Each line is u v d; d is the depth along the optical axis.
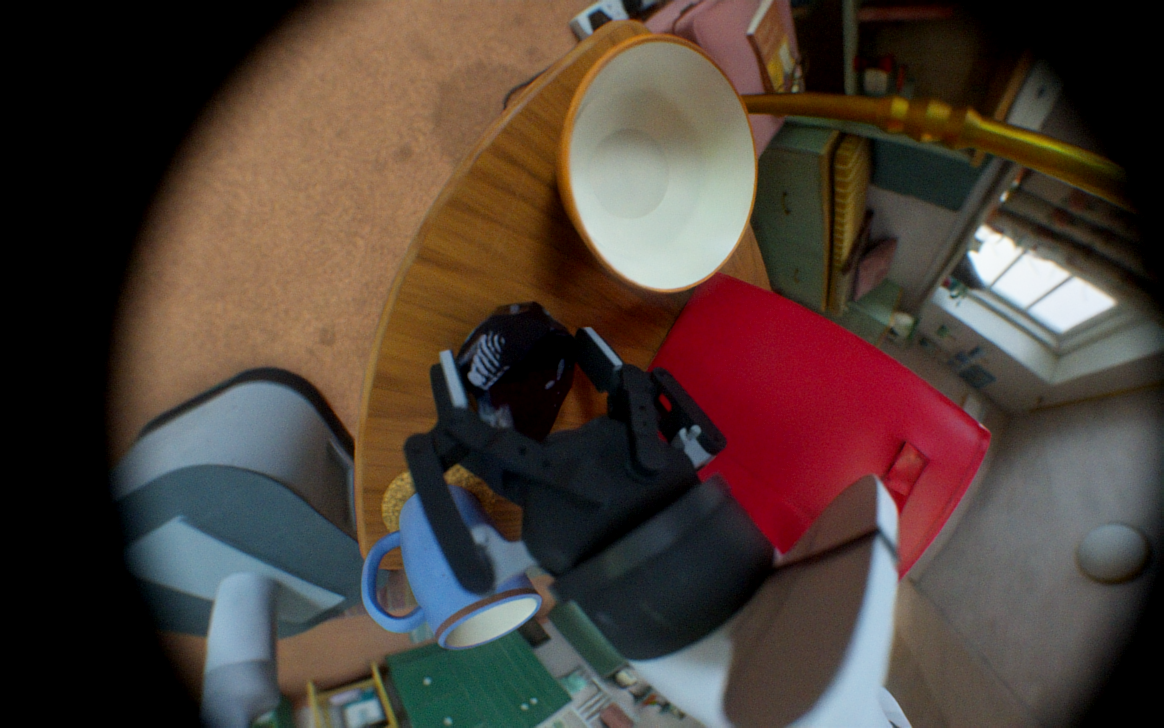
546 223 0.118
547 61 0.230
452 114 0.220
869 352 0.149
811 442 0.170
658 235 0.157
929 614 0.802
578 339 0.162
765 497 0.183
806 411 0.174
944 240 0.584
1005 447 0.833
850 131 0.366
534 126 0.075
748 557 0.072
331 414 0.336
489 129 0.066
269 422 0.165
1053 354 0.446
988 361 0.811
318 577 0.212
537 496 0.086
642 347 0.239
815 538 0.072
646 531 0.069
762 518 0.181
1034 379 0.550
